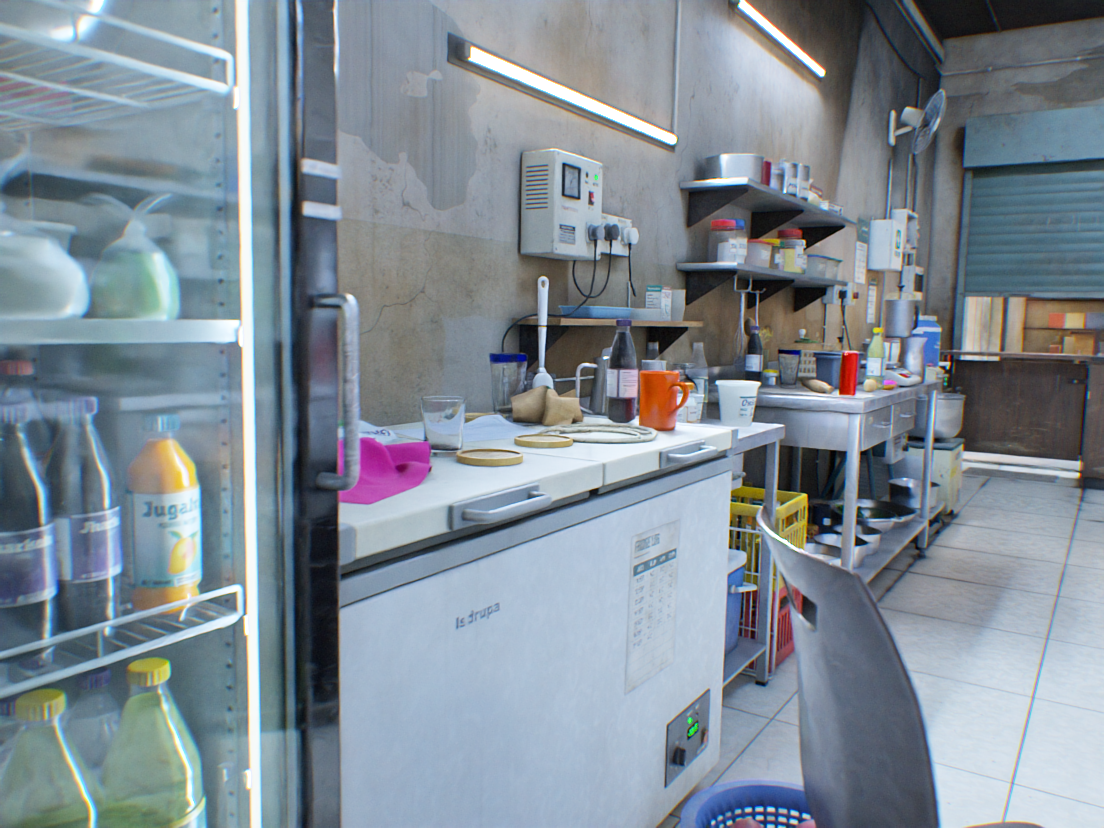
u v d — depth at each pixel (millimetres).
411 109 1986
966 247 7020
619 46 2750
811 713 1000
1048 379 6641
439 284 2116
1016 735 2387
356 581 1003
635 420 2072
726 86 3478
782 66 3997
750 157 3157
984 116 6783
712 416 3222
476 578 1199
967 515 5180
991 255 6940
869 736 856
